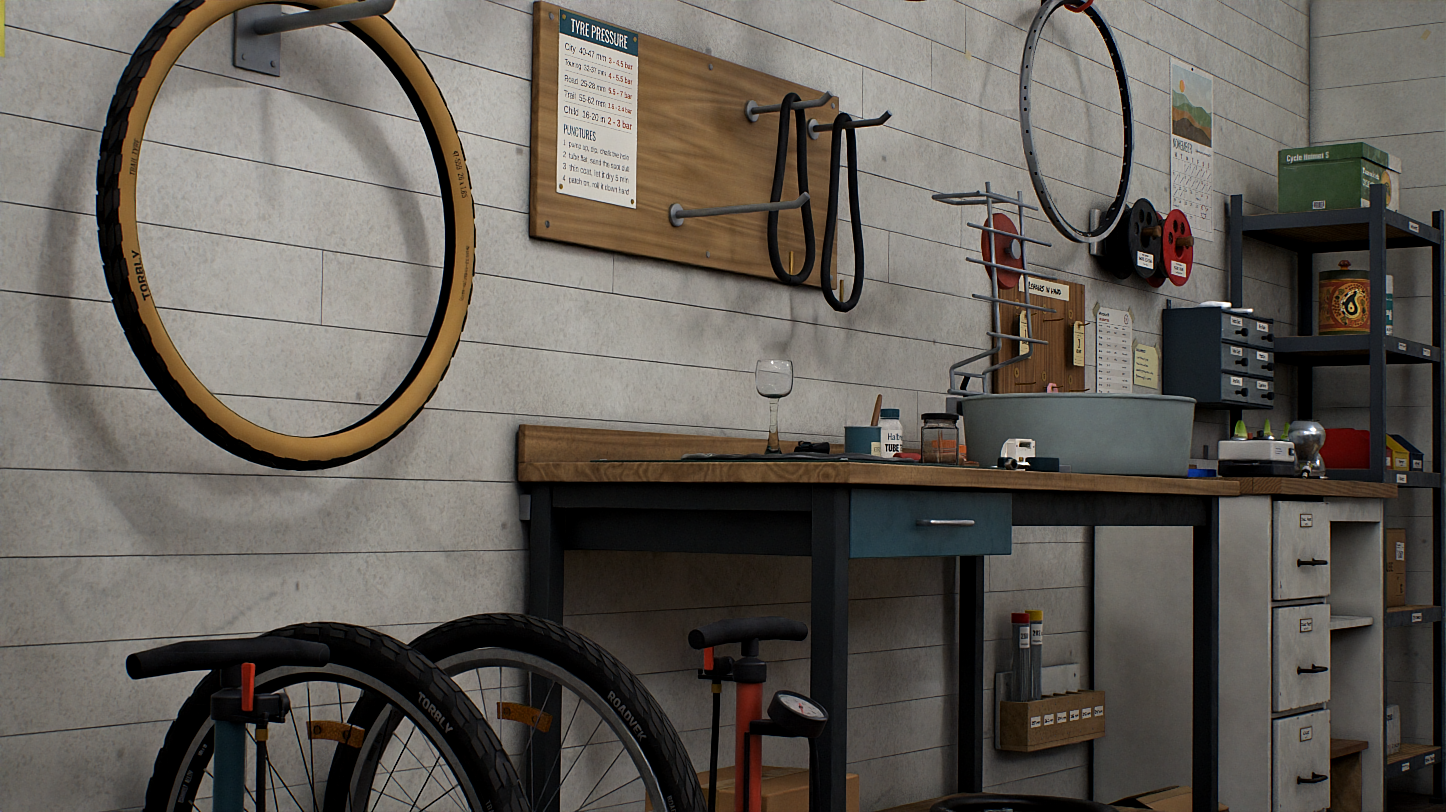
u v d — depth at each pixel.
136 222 2.513
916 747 4.288
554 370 3.339
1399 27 6.207
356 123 2.979
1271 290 6.053
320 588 2.907
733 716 3.741
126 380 2.634
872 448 3.748
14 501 2.494
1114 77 5.161
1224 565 4.786
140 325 2.509
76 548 2.567
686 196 3.615
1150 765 4.867
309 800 2.883
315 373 2.905
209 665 2.185
